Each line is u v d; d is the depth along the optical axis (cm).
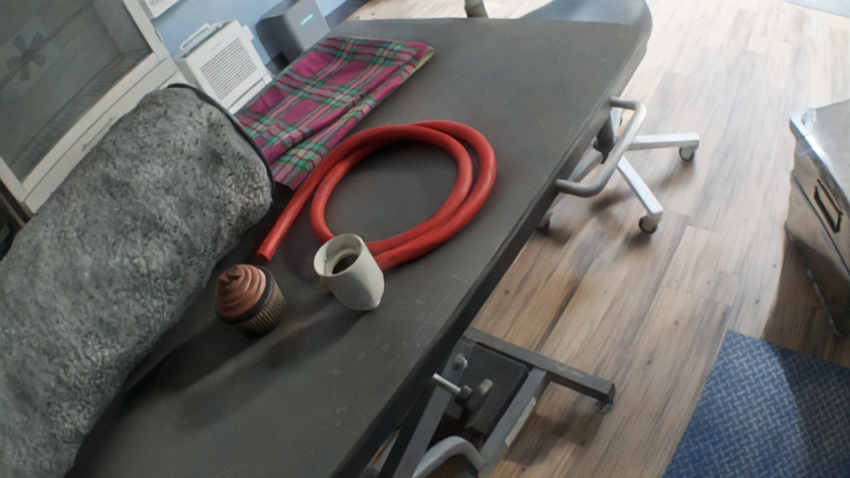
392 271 50.3
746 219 127.6
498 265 47.6
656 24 203.9
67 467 43.6
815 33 166.7
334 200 60.9
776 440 87.5
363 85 73.6
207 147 50.3
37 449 37.9
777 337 103.4
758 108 151.9
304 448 40.4
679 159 150.3
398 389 41.6
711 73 171.3
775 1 190.5
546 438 110.7
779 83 155.8
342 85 76.1
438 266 48.7
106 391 46.2
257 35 280.2
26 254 41.4
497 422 108.1
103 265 43.7
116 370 46.4
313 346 47.4
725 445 92.5
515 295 139.6
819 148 90.0
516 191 51.7
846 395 84.4
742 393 98.2
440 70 72.8
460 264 48.0
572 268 138.8
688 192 141.0
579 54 64.3
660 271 128.1
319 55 85.2
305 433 41.4
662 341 115.6
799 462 81.3
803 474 79.0
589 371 117.8
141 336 47.9
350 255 46.3
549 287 137.4
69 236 42.7
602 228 144.0
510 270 145.7
